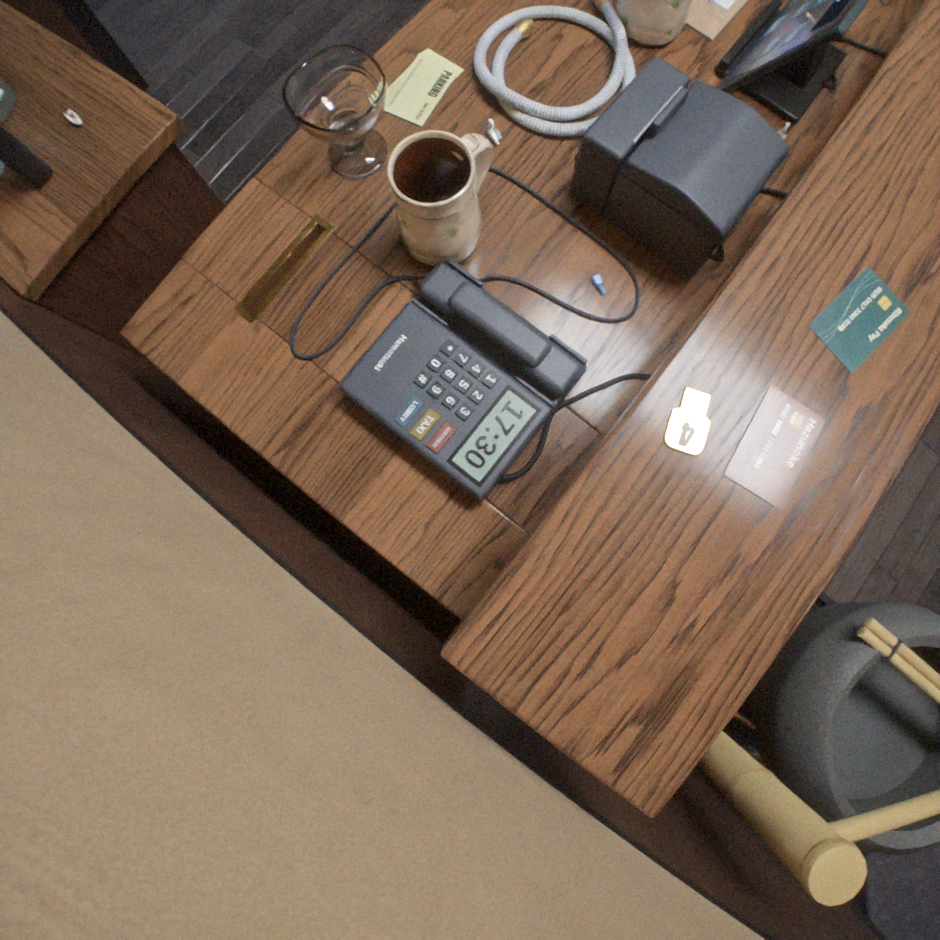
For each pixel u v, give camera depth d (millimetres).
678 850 543
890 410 416
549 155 640
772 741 856
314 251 631
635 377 606
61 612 225
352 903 197
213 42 1670
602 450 417
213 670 275
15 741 154
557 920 278
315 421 611
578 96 648
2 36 684
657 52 653
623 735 395
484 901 253
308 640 396
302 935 168
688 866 514
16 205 650
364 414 611
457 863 269
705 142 508
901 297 425
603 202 599
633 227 601
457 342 576
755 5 661
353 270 629
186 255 635
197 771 204
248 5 1684
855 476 411
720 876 553
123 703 207
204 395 617
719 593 404
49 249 641
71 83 668
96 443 426
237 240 636
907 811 546
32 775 149
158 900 144
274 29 1669
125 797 168
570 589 407
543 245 628
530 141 642
